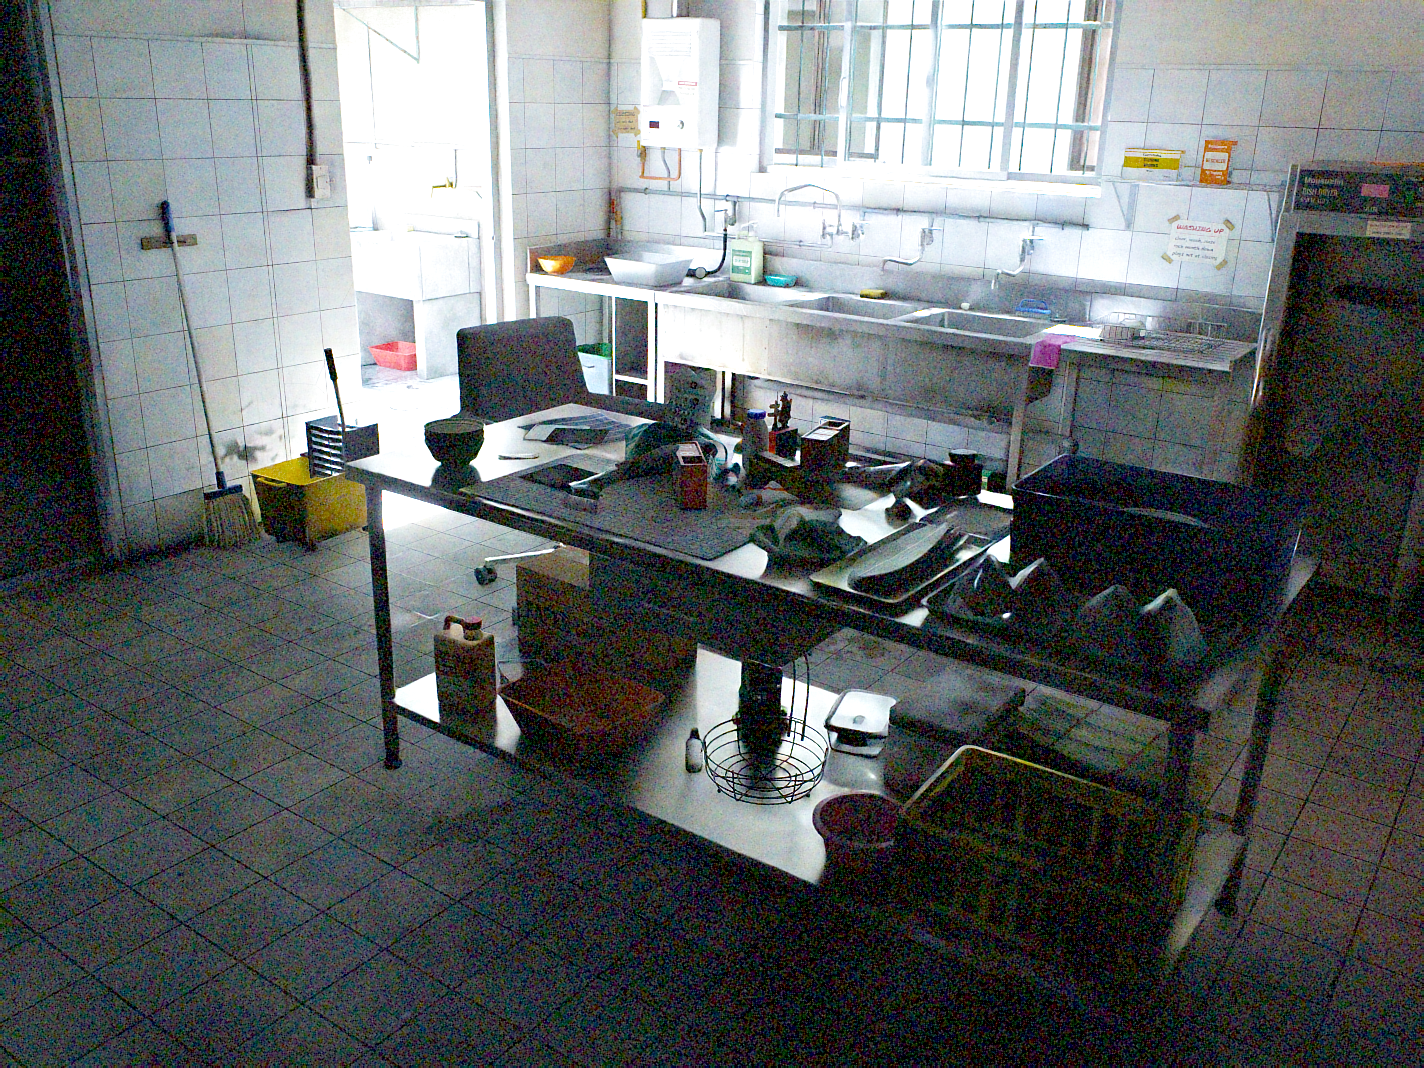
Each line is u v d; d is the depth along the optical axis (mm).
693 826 2623
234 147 4518
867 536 2530
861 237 5430
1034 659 1995
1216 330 4646
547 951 2535
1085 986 2179
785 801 2724
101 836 2879
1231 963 2552
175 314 4471
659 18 5598
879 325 4815
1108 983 2177
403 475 2845
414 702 3117
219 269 4574
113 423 4369
